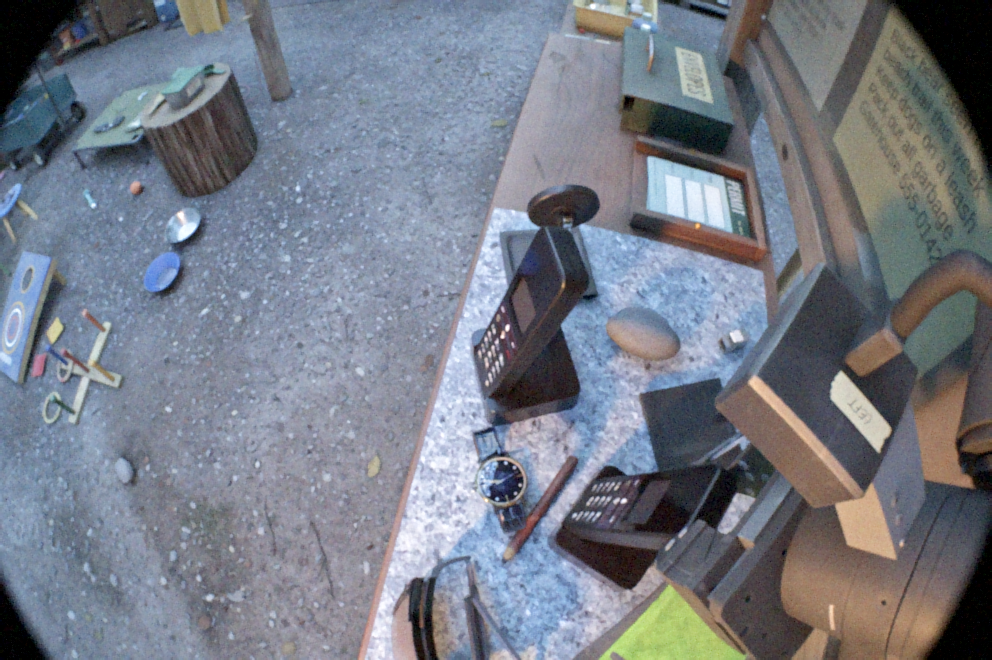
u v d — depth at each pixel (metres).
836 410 0.085
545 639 0.342
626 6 1.607
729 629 0.128
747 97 0.725
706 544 0.156
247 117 1.822
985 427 0.079
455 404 0.432
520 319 0.344
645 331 0.421
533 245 0.311
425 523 0.385
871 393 0.085
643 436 0.418
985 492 0.075
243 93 2.207
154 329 1.536
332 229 1.718
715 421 0.316
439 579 0.365
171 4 2.918
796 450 0.090
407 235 1.692
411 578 0.365
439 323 1.544
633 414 0.427
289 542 1.233
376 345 1.504
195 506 1.261
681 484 0.253
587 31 1.600
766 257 0.511
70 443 1.322
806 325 0.092
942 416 0.204
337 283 1.610
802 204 0.442
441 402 0.432
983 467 0.079
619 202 0.540
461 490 0.398
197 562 1.182
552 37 0.725
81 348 1.498
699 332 0.464
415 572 0.367
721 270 0.499
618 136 0.596
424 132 1.954
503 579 0.365
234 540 1.223
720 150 0.583
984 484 0.083
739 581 0.126
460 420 0.425
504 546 0.377
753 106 0.737
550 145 0.583
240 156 1.822
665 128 0.583
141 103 1.996
